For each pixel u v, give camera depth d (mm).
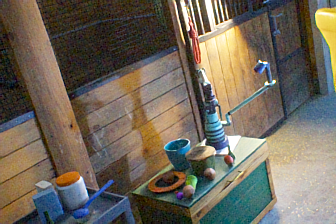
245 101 3092
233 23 3985
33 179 2688
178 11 3488
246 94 4220
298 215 3241
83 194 2356
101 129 3053
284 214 3295
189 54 3599
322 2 5027
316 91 5443
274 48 4545
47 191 2236
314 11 5018
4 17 2473
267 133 4540
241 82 4146
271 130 4597
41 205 2209
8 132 2551
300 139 4391
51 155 2754
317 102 5191
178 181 2890
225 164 3011
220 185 2842
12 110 3053
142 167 3367
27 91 2612
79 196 2336
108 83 3075
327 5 5167
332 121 4616
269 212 3360
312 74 5384
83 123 2938
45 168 2745
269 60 4498
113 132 3135
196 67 3635
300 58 5170
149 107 3385
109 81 3072
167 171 2933
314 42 5170
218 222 2863
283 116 4786
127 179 3260
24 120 2614
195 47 3538
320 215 3188
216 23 5947
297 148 4227
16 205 2615
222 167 2980
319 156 3990
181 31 3575
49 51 2696
